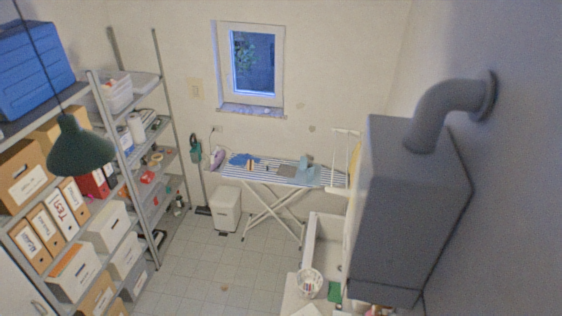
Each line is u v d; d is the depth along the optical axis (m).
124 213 2.503
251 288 3.037
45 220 1.788
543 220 0.667
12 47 1.564
